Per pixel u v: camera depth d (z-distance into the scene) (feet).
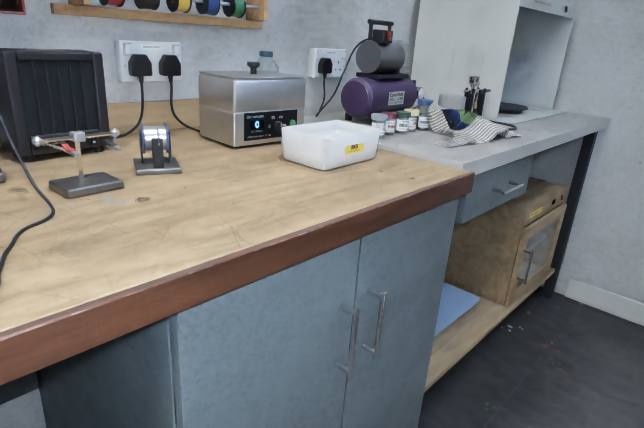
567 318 6.852
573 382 5.532
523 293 6.381
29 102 2.610
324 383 2.655
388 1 5.386
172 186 2.469
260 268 1.878
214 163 2.939
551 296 7.387
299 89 3.535
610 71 6.401
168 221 2.029
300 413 2.560
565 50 6.404
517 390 5.338
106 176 2.405
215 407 2.035
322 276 2.338
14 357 1.266
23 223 1.910
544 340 6.293
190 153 3.128
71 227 1.905
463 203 3.712
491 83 5.310
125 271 1.600
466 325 5.561
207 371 1.934
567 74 6.763
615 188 6.675
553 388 5.410
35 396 3.652
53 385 3.286
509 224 5.741
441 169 3.177
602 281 7.067
